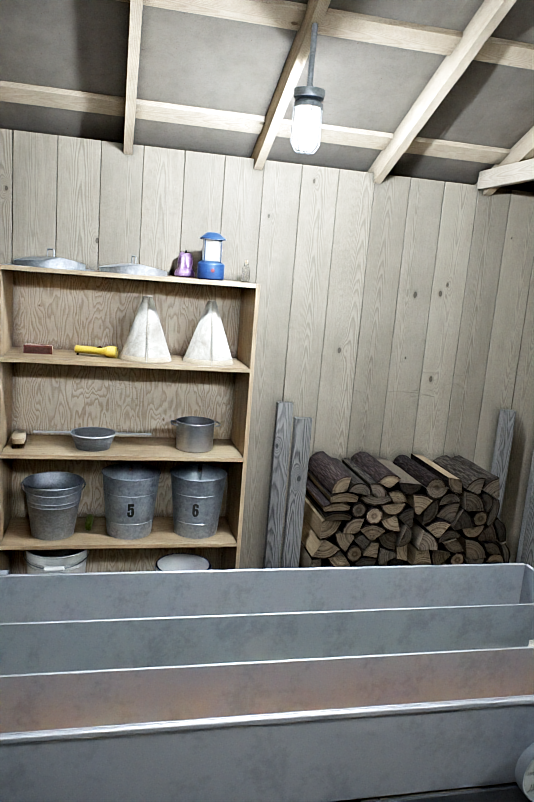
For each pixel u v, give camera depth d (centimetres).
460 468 351.0
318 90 235.4
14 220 305.5
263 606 186.1
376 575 191.9
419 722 132.0
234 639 163.9
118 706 138.9
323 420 357.5
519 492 393.0
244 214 327.1
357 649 172.1
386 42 255.7
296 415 353.6
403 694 153.7
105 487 313.7
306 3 239.2
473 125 309.6
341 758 129.7
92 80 276.1
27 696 134.1
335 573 189.0
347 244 341.2
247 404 309.0
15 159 300.6
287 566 323.4
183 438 315.6
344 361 353.4
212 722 121.0
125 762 119.8
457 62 256.9
